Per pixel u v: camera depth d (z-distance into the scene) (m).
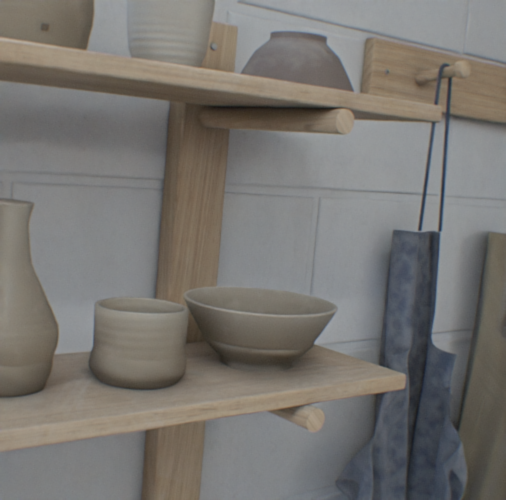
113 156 0.970
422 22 1.250
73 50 0.649
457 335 1.420
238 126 0.941
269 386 0.856
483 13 1.333
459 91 1.290
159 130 1.002
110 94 0.956
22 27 0.681
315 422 0.858
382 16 1.198
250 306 1.010
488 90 1.333
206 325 0.899
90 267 0.974
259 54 0.892
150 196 1.009
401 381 0.950
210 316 0.883
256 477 1.184
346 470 1.172
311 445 1.242
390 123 1.240
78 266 0.965
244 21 1.053
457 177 1.353
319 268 1.196
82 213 0.958
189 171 0.996
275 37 0.900
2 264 0.747
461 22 1.304
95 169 0.959
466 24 1.315
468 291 1.416
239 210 1.095
